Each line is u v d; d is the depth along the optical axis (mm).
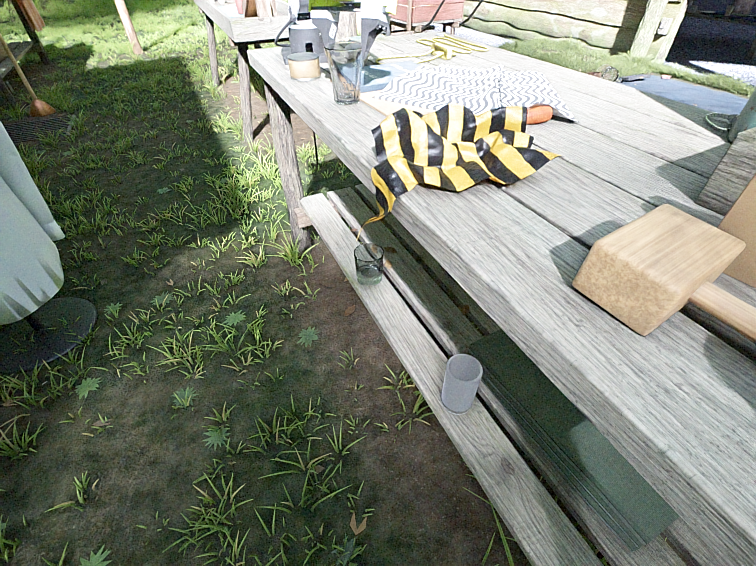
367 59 998
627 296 316
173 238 1675
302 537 849
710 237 330
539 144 620
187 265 1558
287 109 1225
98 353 1230
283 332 1293
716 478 238
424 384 840
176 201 1938
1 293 1051
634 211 467
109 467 965
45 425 1049
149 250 1634
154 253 1618
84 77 3617
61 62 4120
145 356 1221
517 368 785
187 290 1449
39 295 1153
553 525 638
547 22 4343
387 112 723
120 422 1055
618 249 314
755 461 246
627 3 3562
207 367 1188
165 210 1875
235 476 946
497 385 789
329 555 824
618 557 605
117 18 6111
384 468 959
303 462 972
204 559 820
